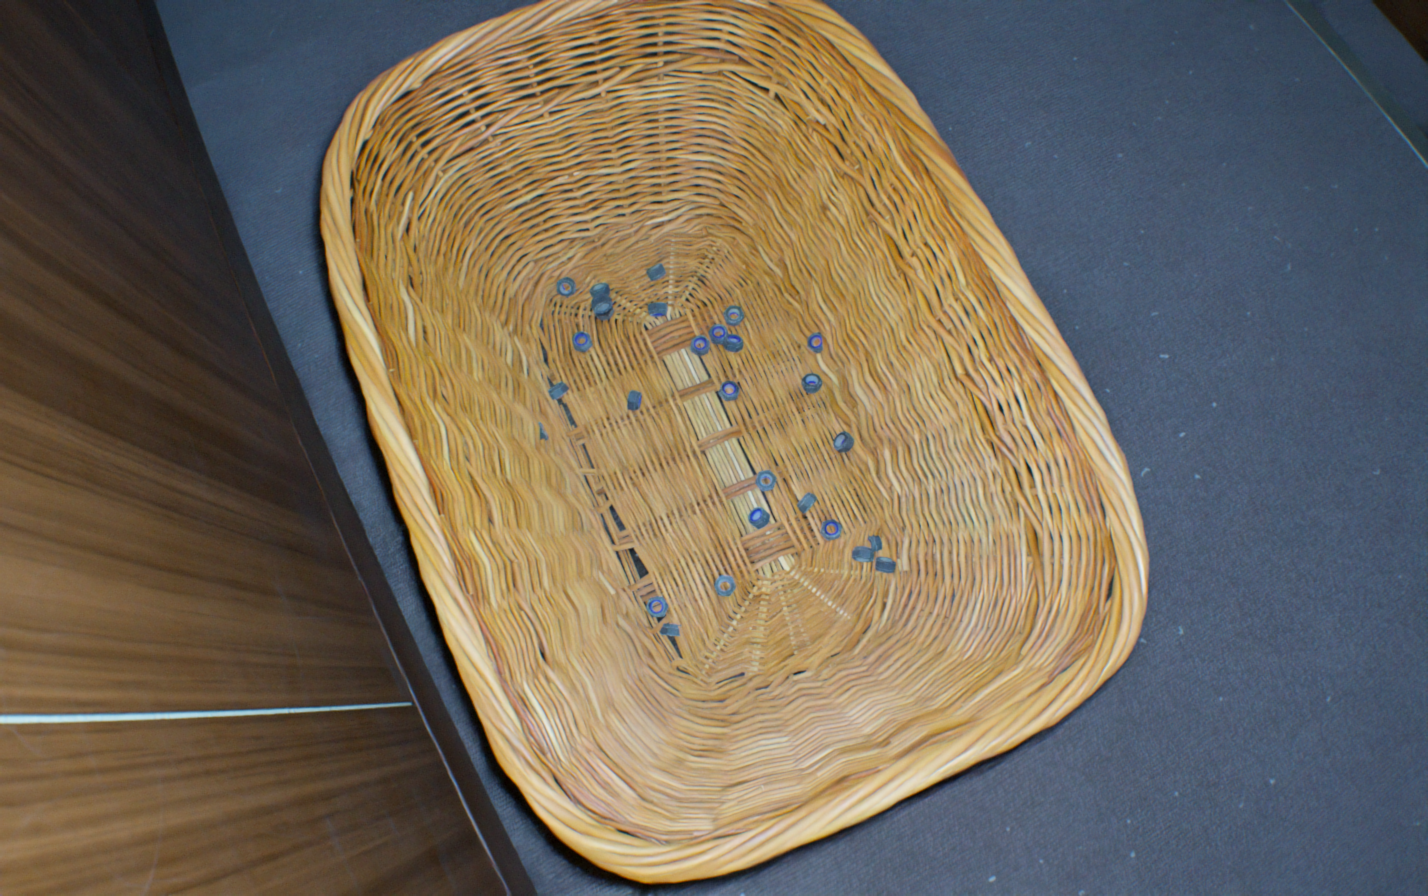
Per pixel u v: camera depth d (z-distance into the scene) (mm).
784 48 585
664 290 748
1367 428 726
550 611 546
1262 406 732
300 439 668
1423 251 775
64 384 367
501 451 586
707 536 692
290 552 537
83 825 247
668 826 444
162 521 399
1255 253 772
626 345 731
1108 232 778
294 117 820
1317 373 740
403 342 526
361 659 559
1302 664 672
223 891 298
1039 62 829
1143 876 632
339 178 518
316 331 757
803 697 617
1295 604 686
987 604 568
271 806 362
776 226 704
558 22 558
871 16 844
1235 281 764
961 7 848
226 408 552
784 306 742
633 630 669
